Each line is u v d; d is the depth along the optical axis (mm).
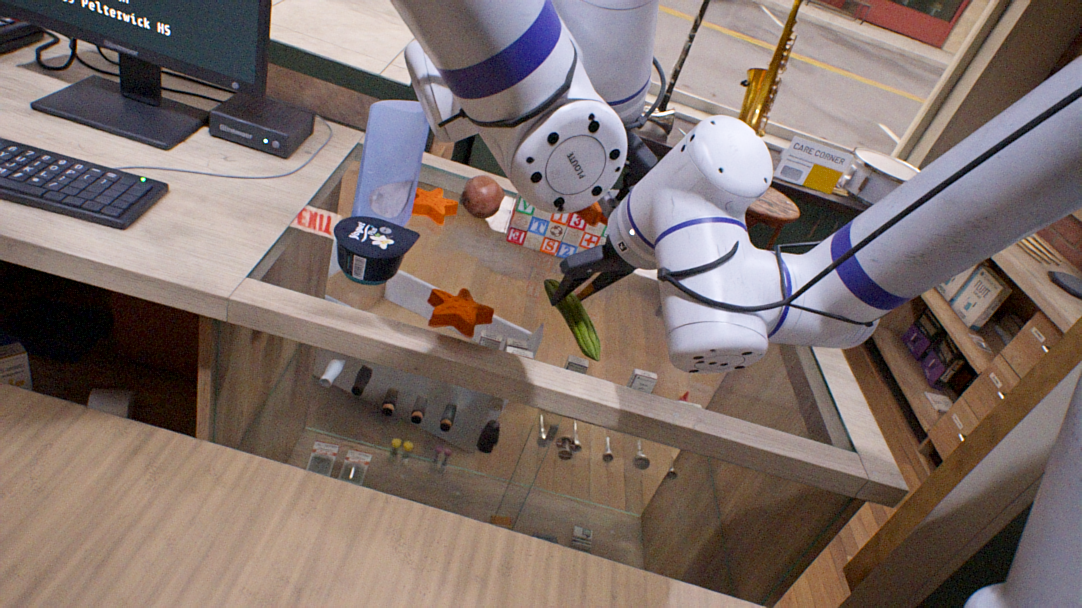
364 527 656
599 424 931
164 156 1059
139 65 1107
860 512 2391
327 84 3452
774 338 735
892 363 3107
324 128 1304
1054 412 898
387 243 946
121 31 1039
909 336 3286
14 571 536
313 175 1152
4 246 830
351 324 881
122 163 1010
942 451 2644
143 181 966
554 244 1173
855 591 1169
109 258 842
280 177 1114
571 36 642
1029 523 371
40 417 647
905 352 3235
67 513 583
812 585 2058
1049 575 343
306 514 649
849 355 3277
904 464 2701
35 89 1097
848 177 3238
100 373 1250
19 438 624
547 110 512
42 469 607
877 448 1022
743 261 694
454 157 3384
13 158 909
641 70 702
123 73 1116
